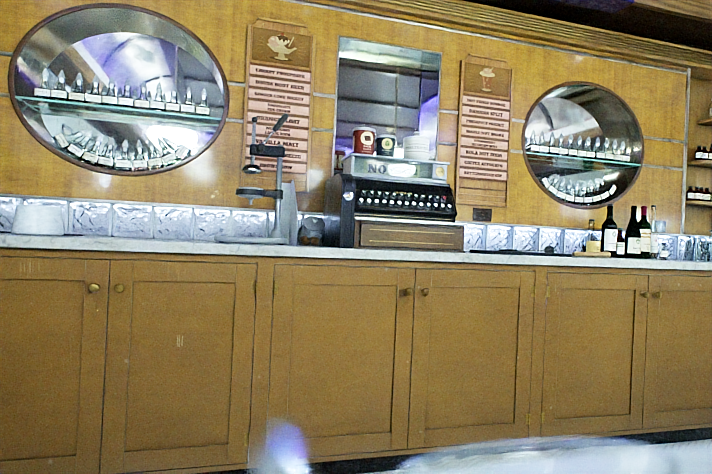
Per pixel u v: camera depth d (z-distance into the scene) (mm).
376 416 1908
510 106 2496
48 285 1583
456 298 2004
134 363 1658
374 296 1902
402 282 1927
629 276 2248
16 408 1560
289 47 2179
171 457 1687
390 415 1925
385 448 1912
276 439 168
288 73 2174
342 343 1867
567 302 2160
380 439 1906
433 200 2076
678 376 2346
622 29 2819
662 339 2316
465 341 2017
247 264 1755
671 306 2331
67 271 1591
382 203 1990
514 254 2098
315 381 1838
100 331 1620
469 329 2022
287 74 2173
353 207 1877
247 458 1760
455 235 1979
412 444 1944
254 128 1945
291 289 1801
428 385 1971
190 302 1708
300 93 2186
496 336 2059
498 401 2064
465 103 2426
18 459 1561
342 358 1867
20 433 1564
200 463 1714
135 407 1660
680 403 2351
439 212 2051
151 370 1674
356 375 1884
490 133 2468
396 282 1920
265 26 2149
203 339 1721
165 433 1688
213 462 1727
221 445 1734
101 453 1624
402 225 1945
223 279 1732
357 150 2094
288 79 2170
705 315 2393
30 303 1569
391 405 1926
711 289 2392
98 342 1619
